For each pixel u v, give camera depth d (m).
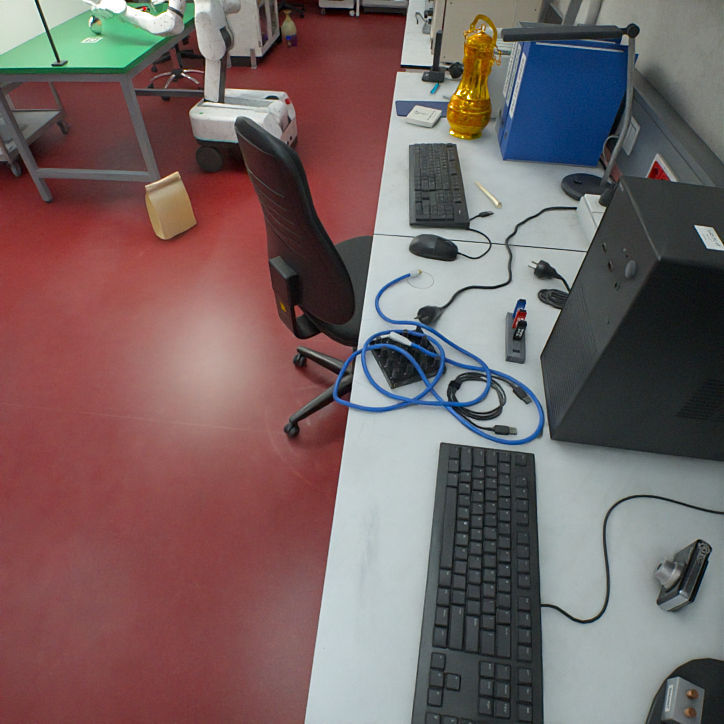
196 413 1.855
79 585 1.418
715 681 0.527
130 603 1.391
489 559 0.611
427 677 0.532
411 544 0.646
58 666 1.270
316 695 0.526
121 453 1.728
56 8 2.730
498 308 0.964
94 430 1.790
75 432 1.781
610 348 0.579
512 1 2.173
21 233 2.642
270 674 1.283
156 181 2.678
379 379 0.835
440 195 1.206
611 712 0.517
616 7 1.536
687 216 0.529
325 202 2.894
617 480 0.714
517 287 1.010
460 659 0.542
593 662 0.551
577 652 0.559
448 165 1.326
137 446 1.750
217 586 1.434
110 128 3.587
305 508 1.610
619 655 0.556
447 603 0.579
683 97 1.128
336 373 1.891
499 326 0.930
